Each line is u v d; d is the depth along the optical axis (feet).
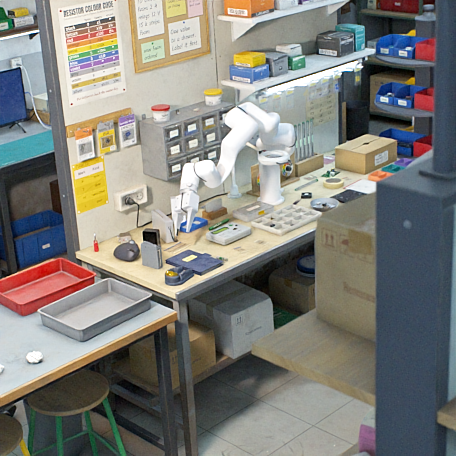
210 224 14.563
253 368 15.825
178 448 13.925
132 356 14.284
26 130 19.739
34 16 19.988
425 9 16.756
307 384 15.284
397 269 4.459
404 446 4.777
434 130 4.356
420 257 4.342
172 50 14.269
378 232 4.472
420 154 17.115
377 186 4.393
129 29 13.665
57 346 11.670
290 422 14.355
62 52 12.976
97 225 14.093
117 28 13.507
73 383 12.533
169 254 13.637
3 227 18.108
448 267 4.330
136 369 14.320
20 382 10.956
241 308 14.611
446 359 4.512
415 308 4.454
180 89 14.596
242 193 15.690
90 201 13.893
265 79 14.942
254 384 15.376
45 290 13.093
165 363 12.529
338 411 14.544
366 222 5.242
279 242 13.796
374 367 5.082
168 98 14.471
